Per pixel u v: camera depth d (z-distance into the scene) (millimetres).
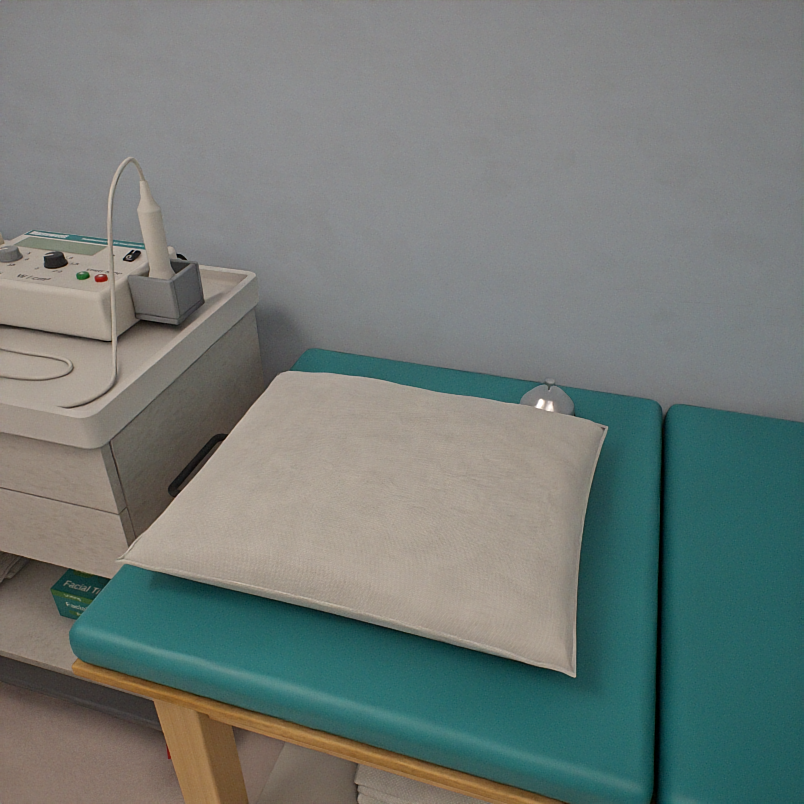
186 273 1089
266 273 1330
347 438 889
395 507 799
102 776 1363
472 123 1083
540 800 701
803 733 695
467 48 1031
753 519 941
